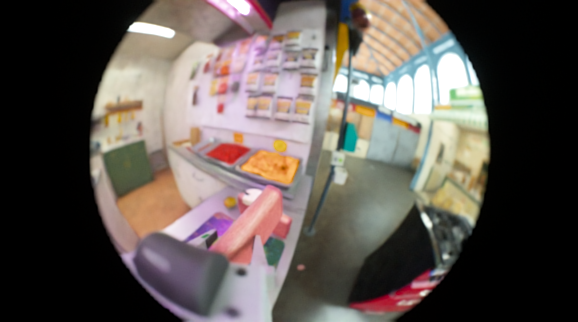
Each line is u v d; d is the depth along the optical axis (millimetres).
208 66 695
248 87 619
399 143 4129
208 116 865
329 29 452
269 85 607
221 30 538
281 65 599
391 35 2698
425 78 2372
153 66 656
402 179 2739
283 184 476
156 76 848
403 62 3860
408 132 3804
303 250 892
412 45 1956
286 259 220
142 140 784
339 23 574
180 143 871
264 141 777
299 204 466
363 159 4615
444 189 831
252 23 473
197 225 243
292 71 593
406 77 4267
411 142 3831
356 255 756
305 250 893
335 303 261
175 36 466
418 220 291
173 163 840
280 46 528
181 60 898
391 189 2139
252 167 558
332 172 887
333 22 420
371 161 4477
